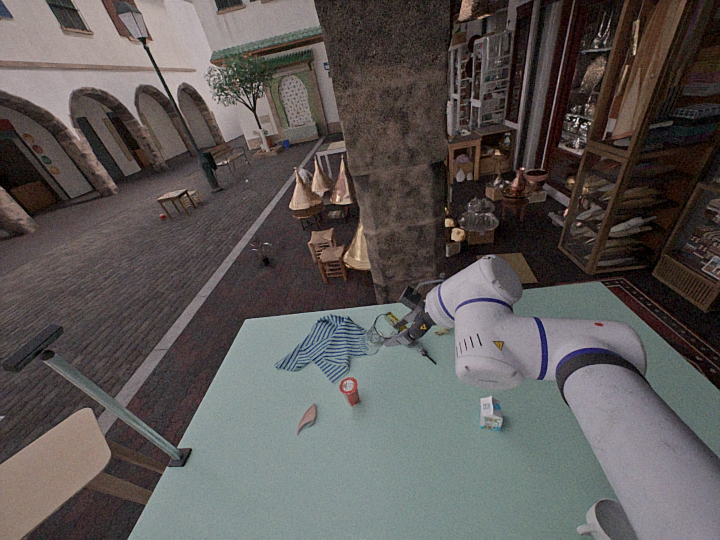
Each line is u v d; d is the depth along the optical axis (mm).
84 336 3135
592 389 323
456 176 4890
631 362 379
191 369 2430
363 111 1240
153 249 4914
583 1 2850
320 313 1563
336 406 1096
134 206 7810
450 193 1499
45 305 3904
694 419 858
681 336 1869
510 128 4490
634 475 240
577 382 346
